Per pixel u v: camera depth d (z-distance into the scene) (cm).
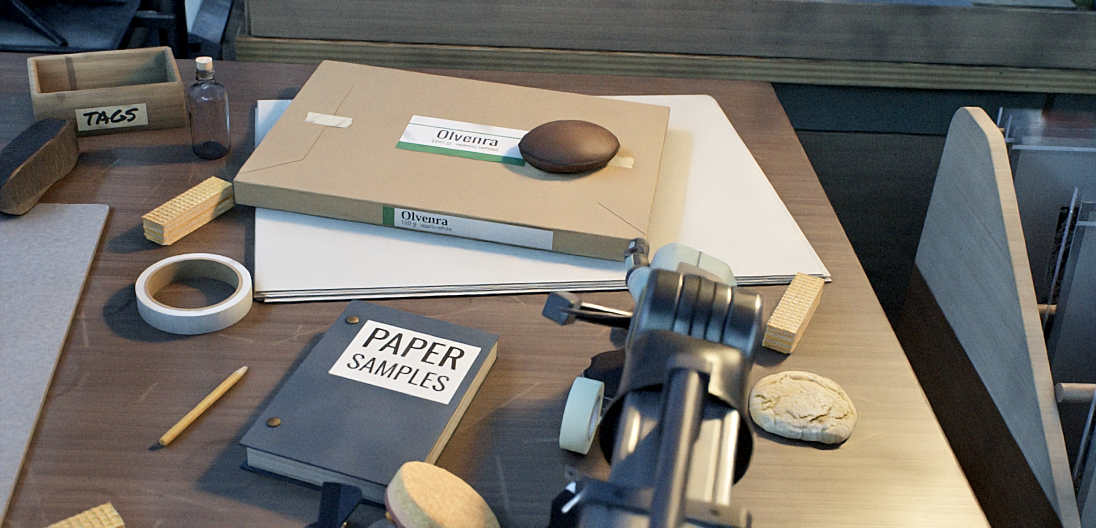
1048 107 163.2
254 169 118.9
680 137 135.1
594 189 119.6
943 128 165.8
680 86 147.5
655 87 146.9
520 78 146.8
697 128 137.1
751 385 101.8
